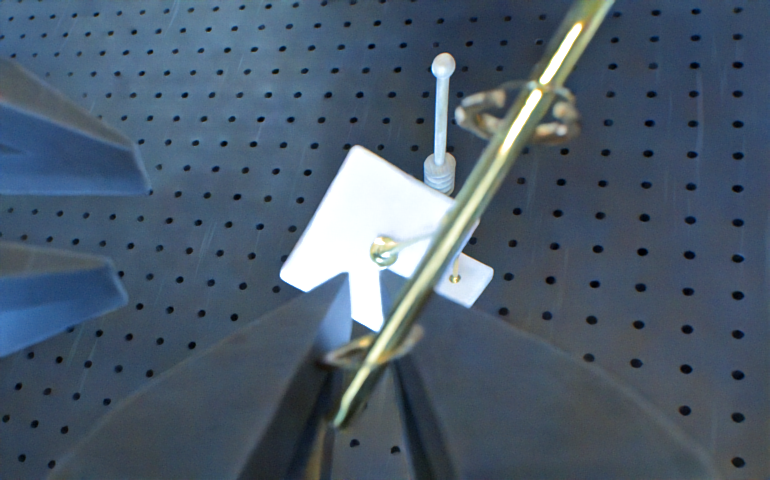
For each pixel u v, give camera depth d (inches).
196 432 2.61
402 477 14.73
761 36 16.82
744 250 14.80
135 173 3.85
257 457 2.51
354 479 14.99
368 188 5.96
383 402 15.53
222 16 22.28
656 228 15.52
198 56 21.80
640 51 17.56
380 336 2.94
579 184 16.47
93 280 3.43
